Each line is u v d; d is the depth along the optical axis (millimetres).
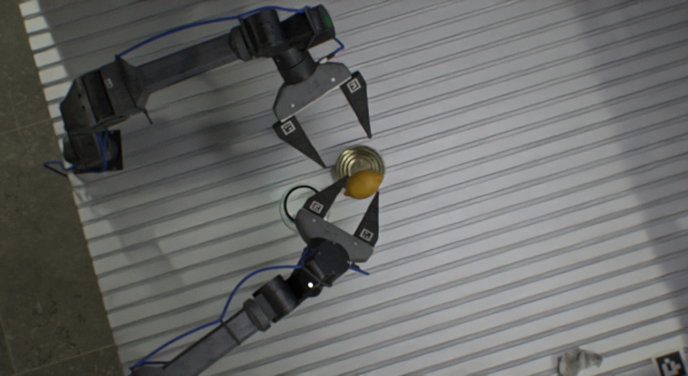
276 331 2176
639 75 2237
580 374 2166
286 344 2174
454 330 2175
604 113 2218
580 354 2147
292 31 1810
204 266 2190
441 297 2182
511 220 2197
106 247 2194
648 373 2166
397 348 2172
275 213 2200
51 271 2989
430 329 2188
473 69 2240
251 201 2202
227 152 2212
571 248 2203
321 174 2207
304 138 1938
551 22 2237
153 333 2177
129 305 2194
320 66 1892
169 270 2189
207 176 2208
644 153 2209
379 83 2225
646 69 2226
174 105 2224
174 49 2246
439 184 2204
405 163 2221
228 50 1779
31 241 2997
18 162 3019
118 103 1788
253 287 2197
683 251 2201
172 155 2212
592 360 2149
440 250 2203
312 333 2176
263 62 2230
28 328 2974
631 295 2181
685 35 2233
